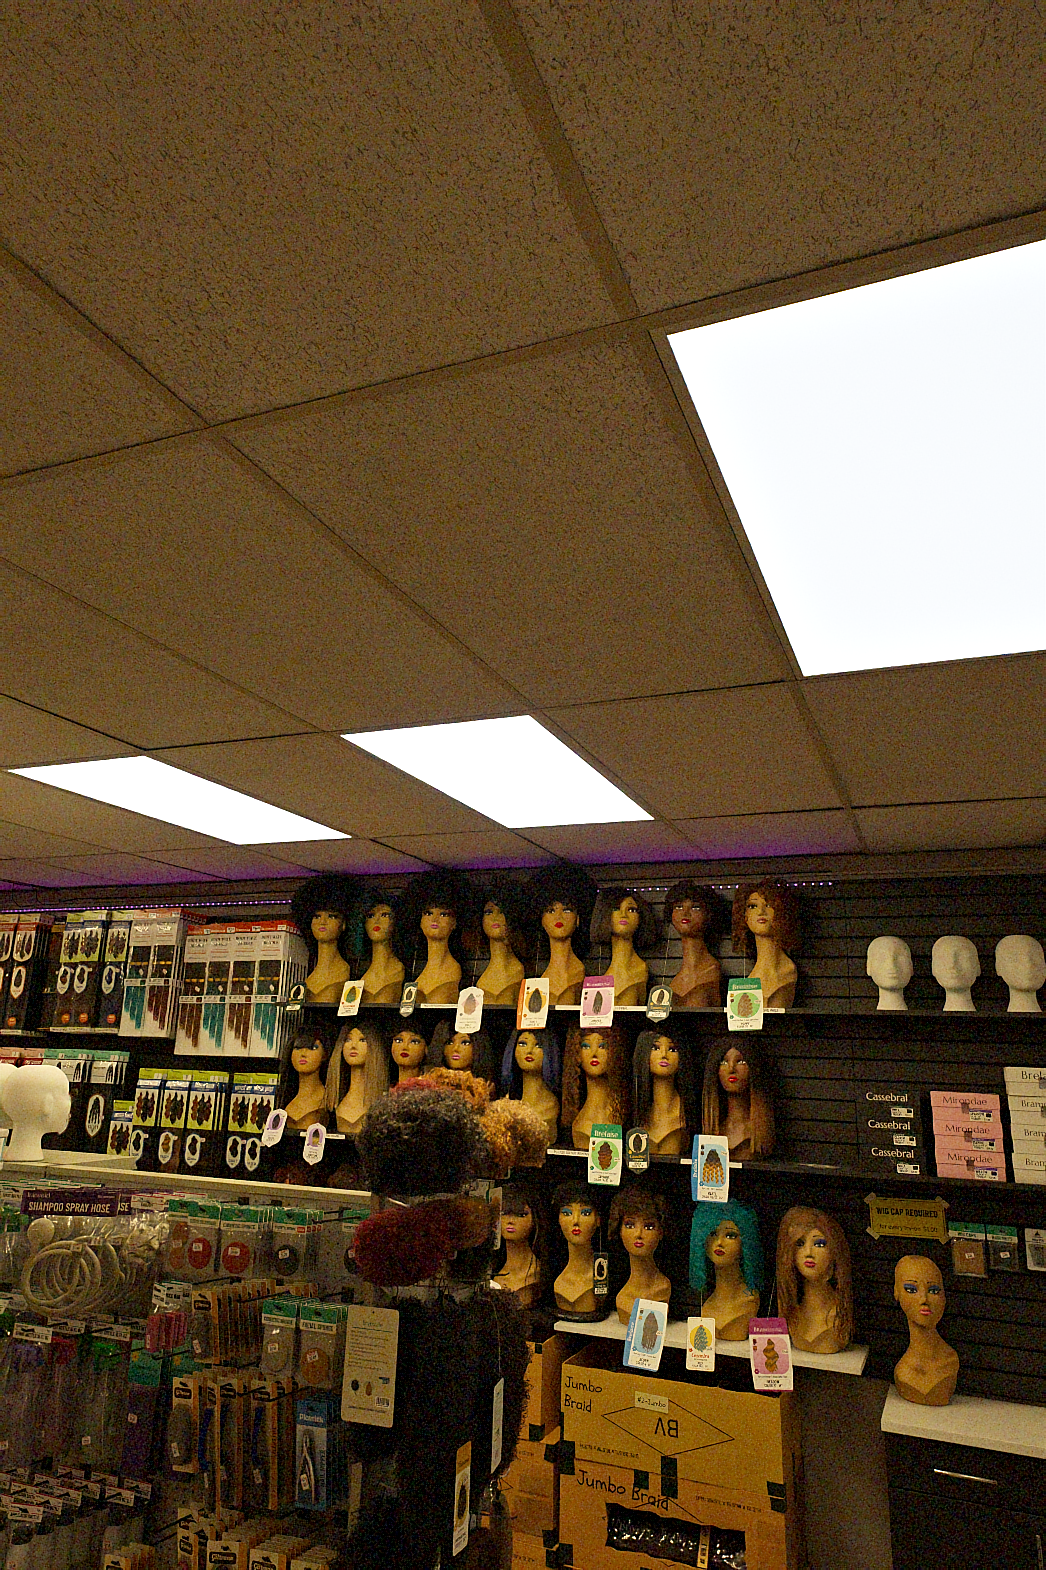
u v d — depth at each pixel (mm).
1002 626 1956
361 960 4847
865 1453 3576
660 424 1378
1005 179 995
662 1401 3450
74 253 1123
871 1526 3518
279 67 904
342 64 898
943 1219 3641
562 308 1173
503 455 1461
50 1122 3094
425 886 4470
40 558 1818
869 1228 3723
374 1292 2182
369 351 1256
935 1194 3680
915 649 2075
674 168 988
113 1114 4950
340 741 2807
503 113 937
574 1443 3524
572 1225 3873
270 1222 2375
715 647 2105
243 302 1184
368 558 1775
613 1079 3956
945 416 1341
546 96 916
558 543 1703
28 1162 3021
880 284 1122
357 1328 2024
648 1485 3406
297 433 1426
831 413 1342
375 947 4607
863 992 3933
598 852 4192
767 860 4150
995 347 1213
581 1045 4076
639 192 1015
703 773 3010
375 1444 2069
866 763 2859
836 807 3357
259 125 960
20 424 1434
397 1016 4459
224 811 3687
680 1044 3947
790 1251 3552
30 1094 3054
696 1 836
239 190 1032
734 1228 3676
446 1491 2037
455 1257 2382
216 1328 2305
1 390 1361
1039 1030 3673
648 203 1027
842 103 920
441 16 853
